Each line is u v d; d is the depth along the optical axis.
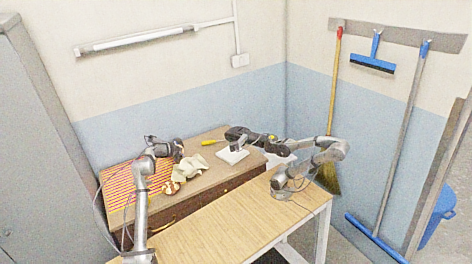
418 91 1.204
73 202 1.212
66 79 1.357
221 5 1.566
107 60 1.408
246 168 1.513
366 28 1.318
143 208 1.046
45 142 1.051
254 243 1.152
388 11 1.200
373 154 1.549
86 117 1.480
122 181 1.531
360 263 1.873
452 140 1.172
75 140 1.403
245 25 1.689
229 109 1.904
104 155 1.620
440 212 1.620
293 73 1.929
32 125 1.005
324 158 1.084
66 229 1.252
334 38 1.515
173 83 1.628
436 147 1.216
